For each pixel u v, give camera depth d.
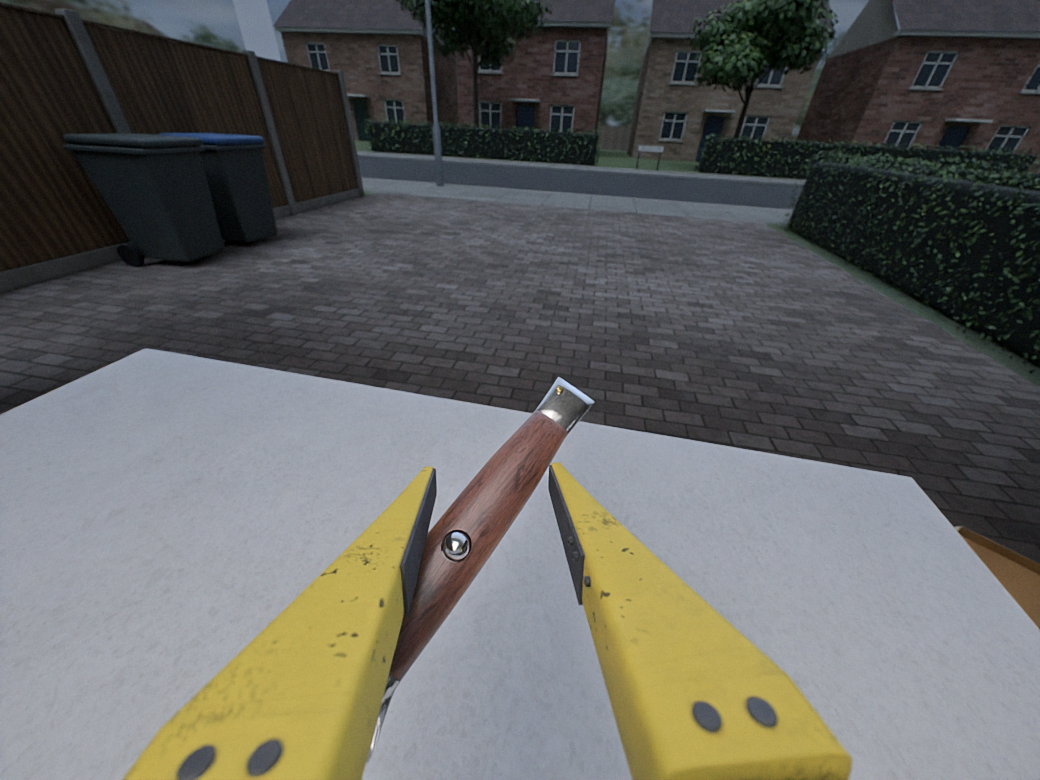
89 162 3.048
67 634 0.330
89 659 0.316
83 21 3.144
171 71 3.831
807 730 0.059
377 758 0.274
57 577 0.369
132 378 0.643
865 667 0.335
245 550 0.400
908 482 0.522
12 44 2.802
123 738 0.277
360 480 0.483
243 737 0.058
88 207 3.346
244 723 0.059
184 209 3.362
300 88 5.439
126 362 0.682
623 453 0.545
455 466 0.510
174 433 0.539
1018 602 0.990
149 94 3.674
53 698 0.294
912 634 0.360
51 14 2.962
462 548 0.128
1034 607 0.975
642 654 0.071
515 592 0.376
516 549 0.414
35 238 3.053
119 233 3.590
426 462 0.514
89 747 0.273
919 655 0.345
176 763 0.054
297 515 0.437
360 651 0.072
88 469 0.479
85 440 0.520
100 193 3.196
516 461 0.150
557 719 0.297
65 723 0.283
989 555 1.034
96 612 0.345
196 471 0.484
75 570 0.375
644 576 0.092
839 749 0.057
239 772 0.054
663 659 0.070
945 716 0.309
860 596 0.388
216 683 0.066
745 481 0.511
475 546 0.132
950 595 0.393
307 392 0.632
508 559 0.404
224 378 0.654
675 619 0.079
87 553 0.390
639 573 0.093
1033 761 0.289
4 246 2.899
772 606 0.376
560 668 0.325
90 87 3.254
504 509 0.141
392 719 0.292
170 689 0.302
